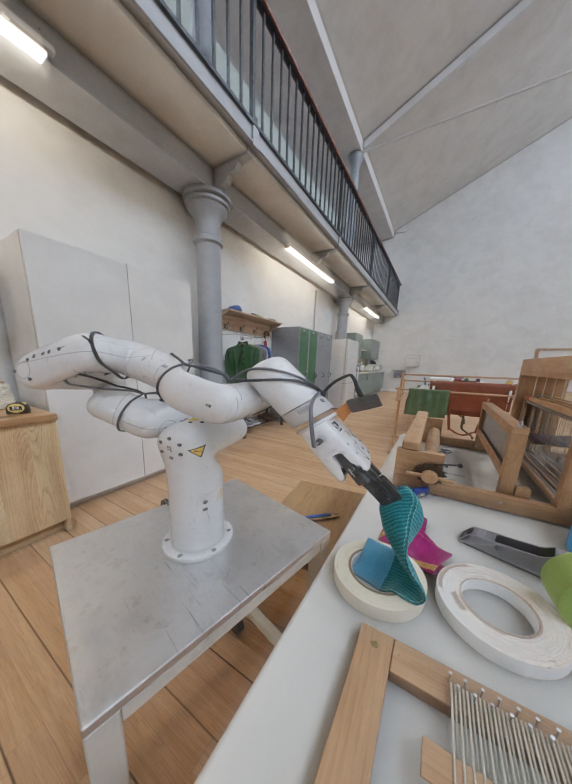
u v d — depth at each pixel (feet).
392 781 0.632
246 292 10.042
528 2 11.120
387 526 1.136
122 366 1.426
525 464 2.506
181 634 1.035
